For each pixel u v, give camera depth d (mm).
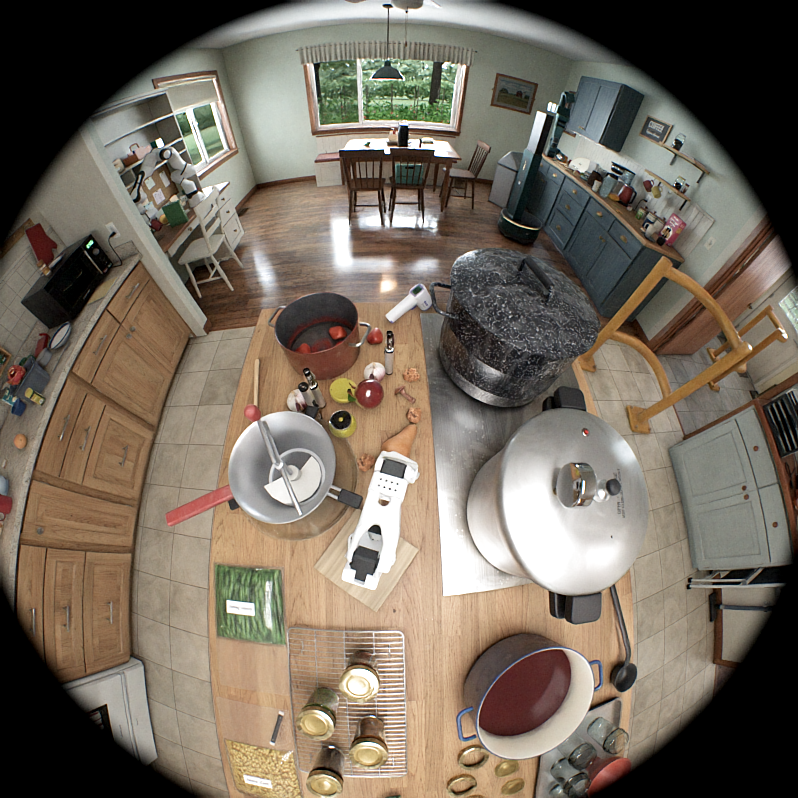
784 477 581
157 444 1559
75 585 689
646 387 1867
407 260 2392
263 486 496
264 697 387
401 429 672
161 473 1474
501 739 312
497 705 362
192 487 1452
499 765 309
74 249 787
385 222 2743
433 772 311
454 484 612
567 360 483
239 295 2183
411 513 587
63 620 545
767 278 904
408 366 752
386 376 736
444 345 672
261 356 761
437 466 630
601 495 322
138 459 1329
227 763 281
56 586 581
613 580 306
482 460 638
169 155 1150
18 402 641
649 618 1092
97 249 922
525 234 2537
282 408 689
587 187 1824
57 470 731
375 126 2789
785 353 1435
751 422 842
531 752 260
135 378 1305
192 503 396
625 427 1693
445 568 533
